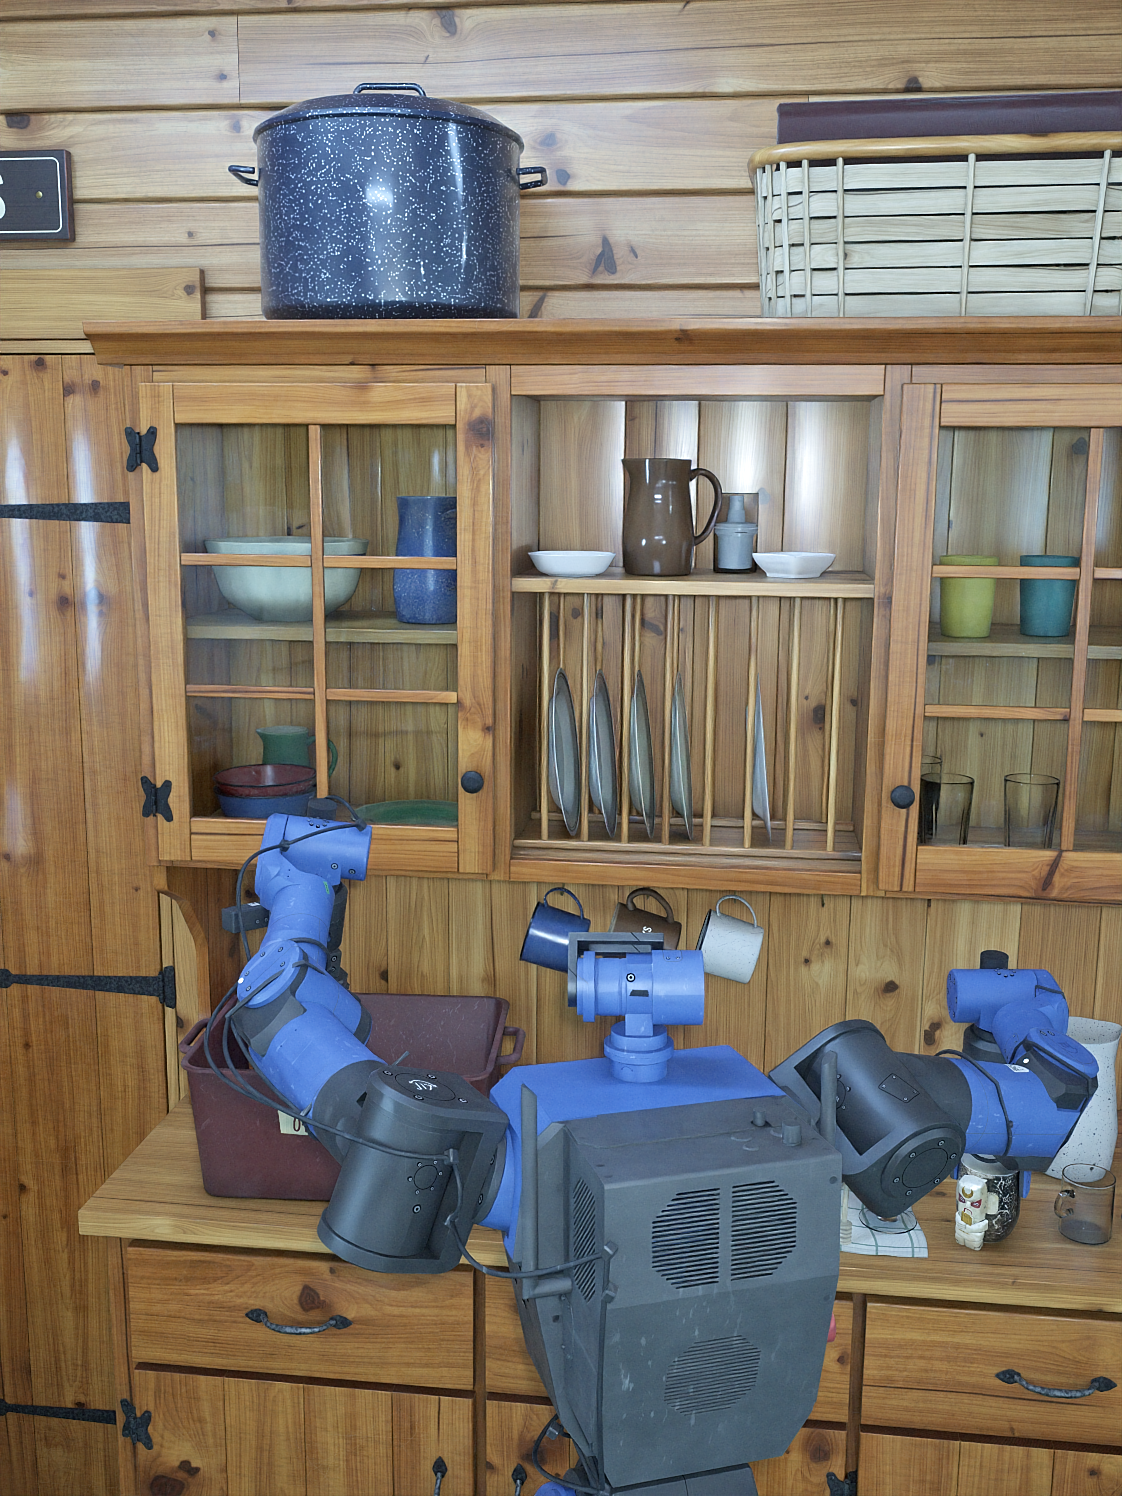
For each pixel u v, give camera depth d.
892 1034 2.255
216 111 2.149
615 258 2.115
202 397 1.884
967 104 1.738
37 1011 2.428
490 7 2.076
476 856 1.949
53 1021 2.428
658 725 2.214
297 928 1.534
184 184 2.173
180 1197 1.939
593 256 2.118
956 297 1.761
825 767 2.129
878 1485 1.842
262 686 1.949
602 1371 1.116
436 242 1.819
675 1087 1.279
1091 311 1.739
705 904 2.255
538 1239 1.207
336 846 1.656
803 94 2.050
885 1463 1.836
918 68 2.019
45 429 2.247
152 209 2.186
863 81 2.031
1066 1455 1.803
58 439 2.247
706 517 2.149
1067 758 1.832
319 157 1.798
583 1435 1.243
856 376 1.797
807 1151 1.149
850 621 2.150
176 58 2.142
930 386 1.769
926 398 1.772
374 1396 1.910
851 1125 1.311
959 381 1.783
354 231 1.802
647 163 2.086
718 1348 1.154
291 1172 1.919
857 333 1.757
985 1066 1.429
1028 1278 1.759
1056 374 1.768
